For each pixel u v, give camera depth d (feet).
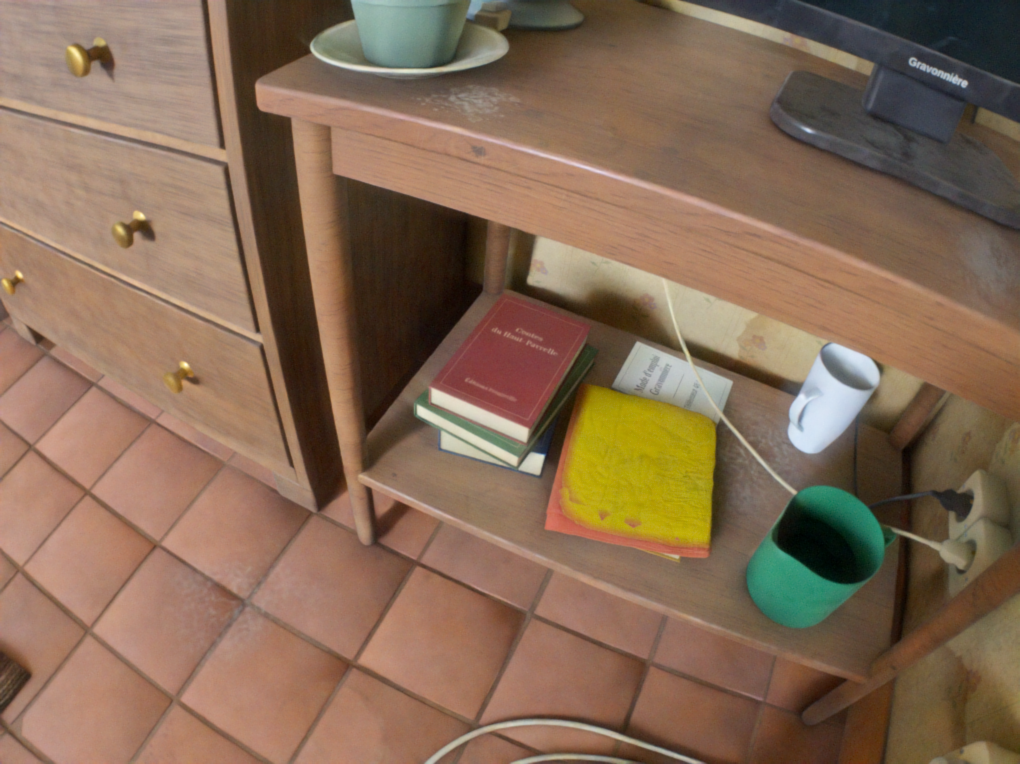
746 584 2.210
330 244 1.641
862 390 2.303
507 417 2.225
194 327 2.244
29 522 2.579
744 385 2.922
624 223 1.278
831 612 2.048
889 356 1.200
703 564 2.258
